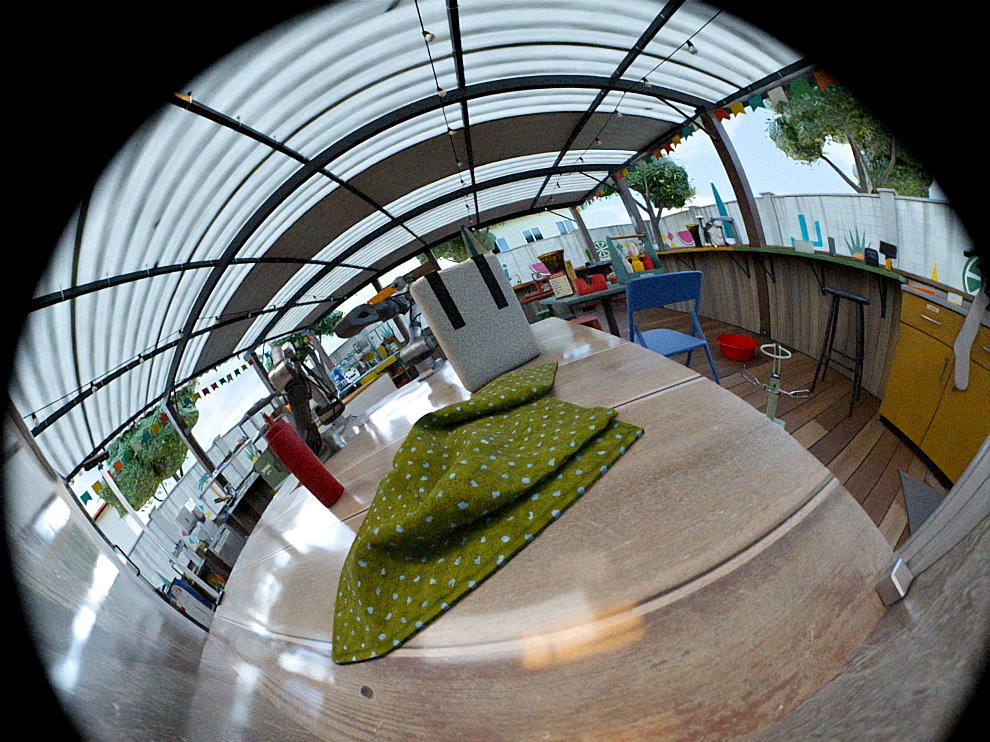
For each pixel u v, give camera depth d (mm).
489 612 141
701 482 143
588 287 998
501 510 197
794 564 72
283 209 573
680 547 121
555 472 204
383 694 109
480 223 3376
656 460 174
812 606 50
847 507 60
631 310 773
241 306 1357
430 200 1797
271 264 1173
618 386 273
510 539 173
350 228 1634
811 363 912
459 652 125
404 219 1928
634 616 106
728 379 1244
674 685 70
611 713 72
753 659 56
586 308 4251
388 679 118
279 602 228
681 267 2016
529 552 164
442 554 186
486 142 880
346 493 374
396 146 586
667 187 3028
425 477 247
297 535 357
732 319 1764
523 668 107
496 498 183
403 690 110
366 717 94
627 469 181
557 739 69
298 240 1159
